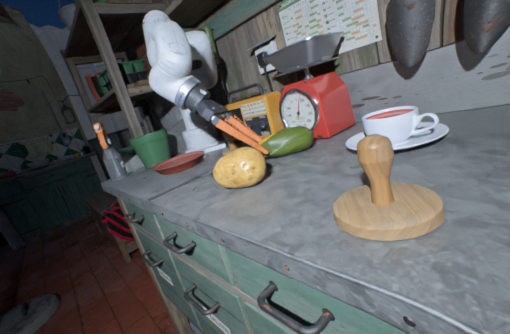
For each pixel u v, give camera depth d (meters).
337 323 0.299
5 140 3.679
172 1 0.946
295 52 0.633
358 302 0.214
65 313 1.778
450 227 0.235
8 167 3.694
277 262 0.281
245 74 1.006
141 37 1.603
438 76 0.574
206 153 0.953
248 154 0.450
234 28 0.954
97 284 1.987
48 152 3.934
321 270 0.233
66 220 3.610
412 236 0.232
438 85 0.579
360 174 0.399
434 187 0.305
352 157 0.481
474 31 0.470
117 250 2.464
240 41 0.964
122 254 2.164
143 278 1.895
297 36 0.787
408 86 0.621
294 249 0.268
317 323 0.293
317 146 0.620
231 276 0.486
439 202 0.248
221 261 0.483
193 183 0.612
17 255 3.127
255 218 0.356
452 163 0.350
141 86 1.134
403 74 0.620
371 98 0.693
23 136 3.772
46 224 3.477
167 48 0.540
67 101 4.079
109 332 1.479
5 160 3.679
